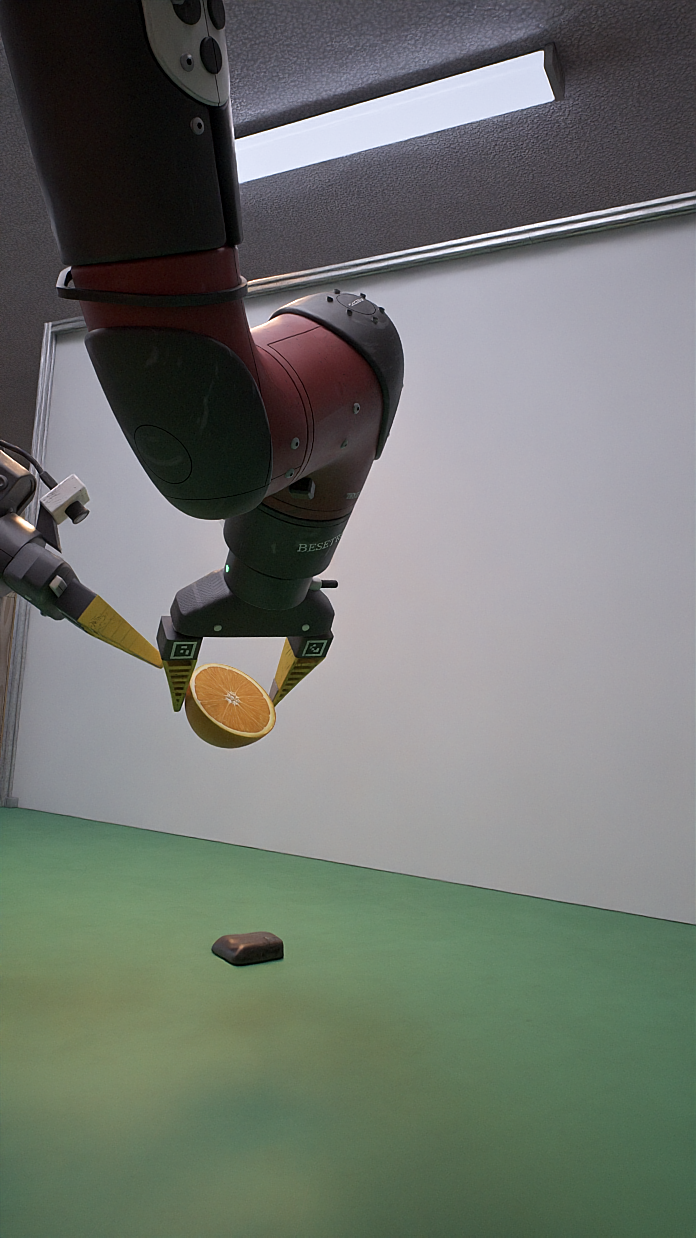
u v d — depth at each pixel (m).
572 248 1.198
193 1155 0.457
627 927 1.000
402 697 1.245
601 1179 0.460
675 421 1.107
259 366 0.392
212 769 1.388
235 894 1.033
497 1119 0.519
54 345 1.665
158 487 0.425
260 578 0.582
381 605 1.277
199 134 0.333
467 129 2.351
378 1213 0.417
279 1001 0.690
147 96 0.319
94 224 0.342
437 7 1.943
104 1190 0.421
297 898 1.034
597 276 1.177
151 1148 0.461
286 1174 0.445
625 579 1.115
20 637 1.604
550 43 2.018
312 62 2.139
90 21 0.307
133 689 1.485
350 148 2.366
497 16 1.957
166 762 1.434
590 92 2.179
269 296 1.439
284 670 0.694
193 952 0.801
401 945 0.868
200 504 0.417
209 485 0.407
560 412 1.180
